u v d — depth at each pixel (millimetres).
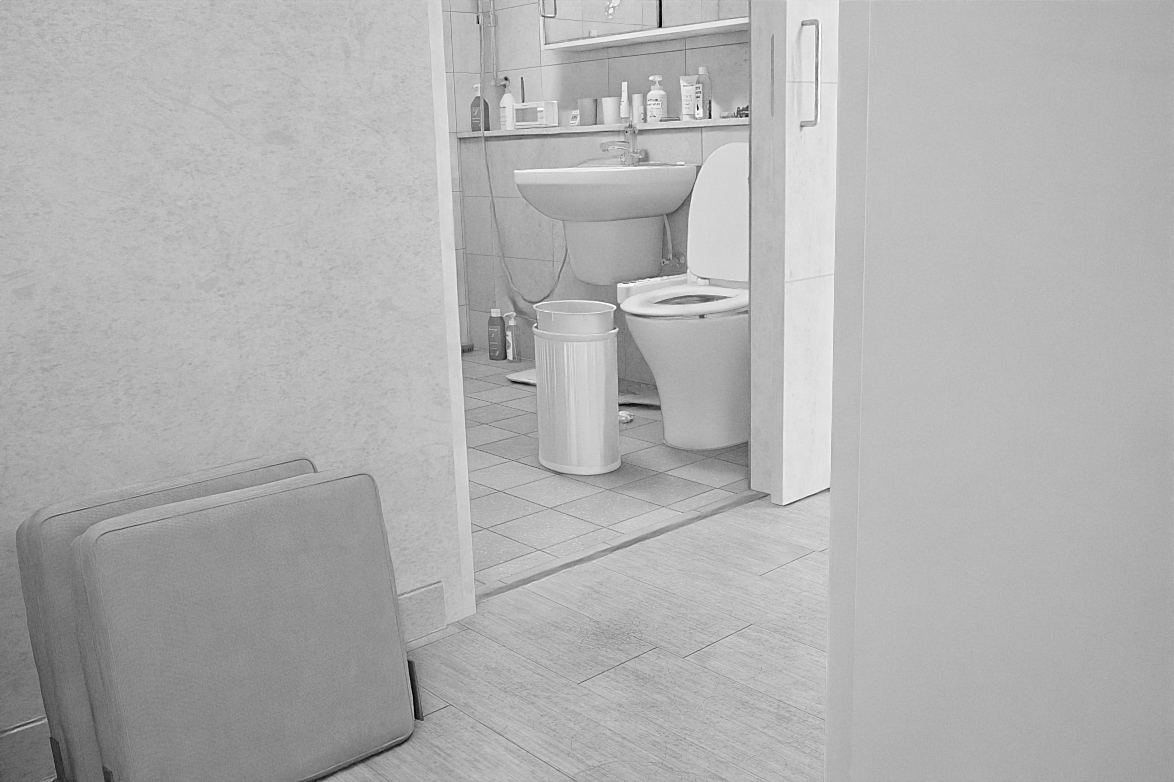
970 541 397
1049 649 381
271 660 1486
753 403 2717
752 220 2621
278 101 1666
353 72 1745
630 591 2161
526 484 2871
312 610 1529
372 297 1828
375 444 1873
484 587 2204
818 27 2373
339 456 1828
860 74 408
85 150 1487
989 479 387
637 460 3058
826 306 2617
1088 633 369
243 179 1646
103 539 1354
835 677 467
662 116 3840
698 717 1678
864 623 439
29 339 1472
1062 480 367
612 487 2823
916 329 399
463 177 4678
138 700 1369
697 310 2935
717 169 3239
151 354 1589
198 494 1552
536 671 1842
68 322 1504
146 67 1526
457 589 2042
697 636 1954
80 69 1467
